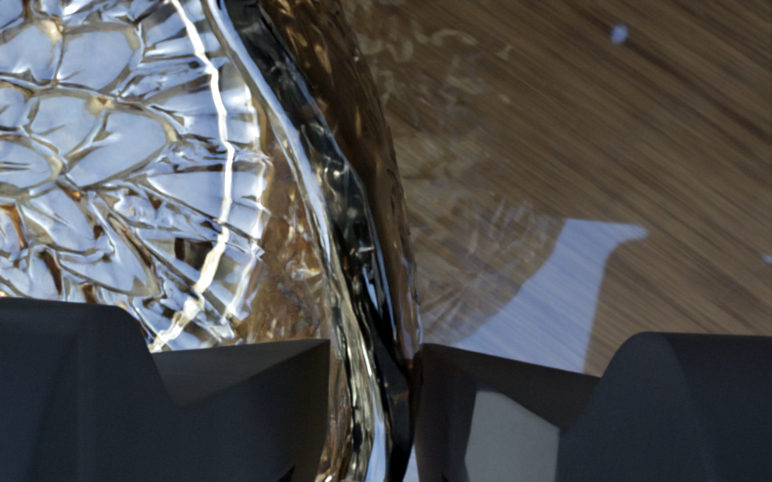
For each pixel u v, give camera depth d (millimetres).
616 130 146
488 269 156
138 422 57
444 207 156
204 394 72
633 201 148
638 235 149
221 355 96
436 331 161
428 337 162
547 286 155
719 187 144
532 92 148
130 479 57
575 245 152
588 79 146
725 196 144
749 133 141
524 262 155
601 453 56
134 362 56
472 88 150
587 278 153
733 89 140
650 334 50
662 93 143
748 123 141
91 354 50
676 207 146
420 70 152
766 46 138
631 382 52
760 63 139
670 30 141
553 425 65
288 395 97
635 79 144
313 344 112
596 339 154
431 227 157
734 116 141
